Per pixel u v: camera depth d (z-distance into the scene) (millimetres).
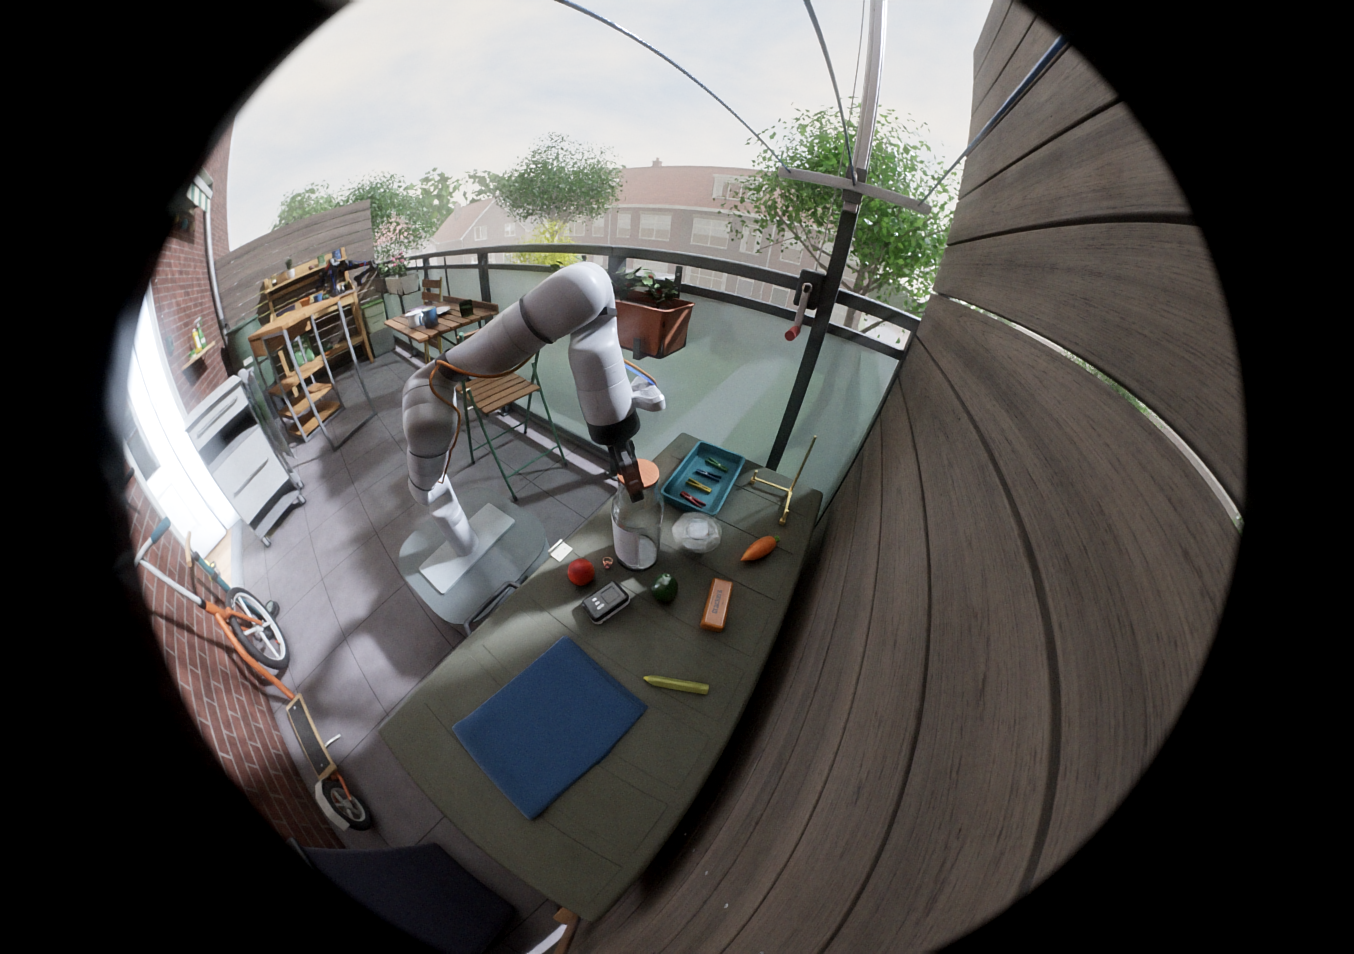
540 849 196
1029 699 69
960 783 70
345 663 589
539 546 918
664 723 415
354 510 1122
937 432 373
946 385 384
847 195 507
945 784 78
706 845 243
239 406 515
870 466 708
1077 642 59
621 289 905
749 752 417
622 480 505
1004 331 231
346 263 1776
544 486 1505
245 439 575
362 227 1819
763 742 398
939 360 439
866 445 846
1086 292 93
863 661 291
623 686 458
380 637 737
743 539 754
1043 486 134
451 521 732
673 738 396
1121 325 62
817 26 72
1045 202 121
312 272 1523
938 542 266
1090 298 90
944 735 112
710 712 438
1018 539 146
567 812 264
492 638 477
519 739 344
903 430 543
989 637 131
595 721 399
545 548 951
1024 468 163
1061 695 50
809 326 811
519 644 483
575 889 146
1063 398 127
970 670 130
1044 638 84
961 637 160
